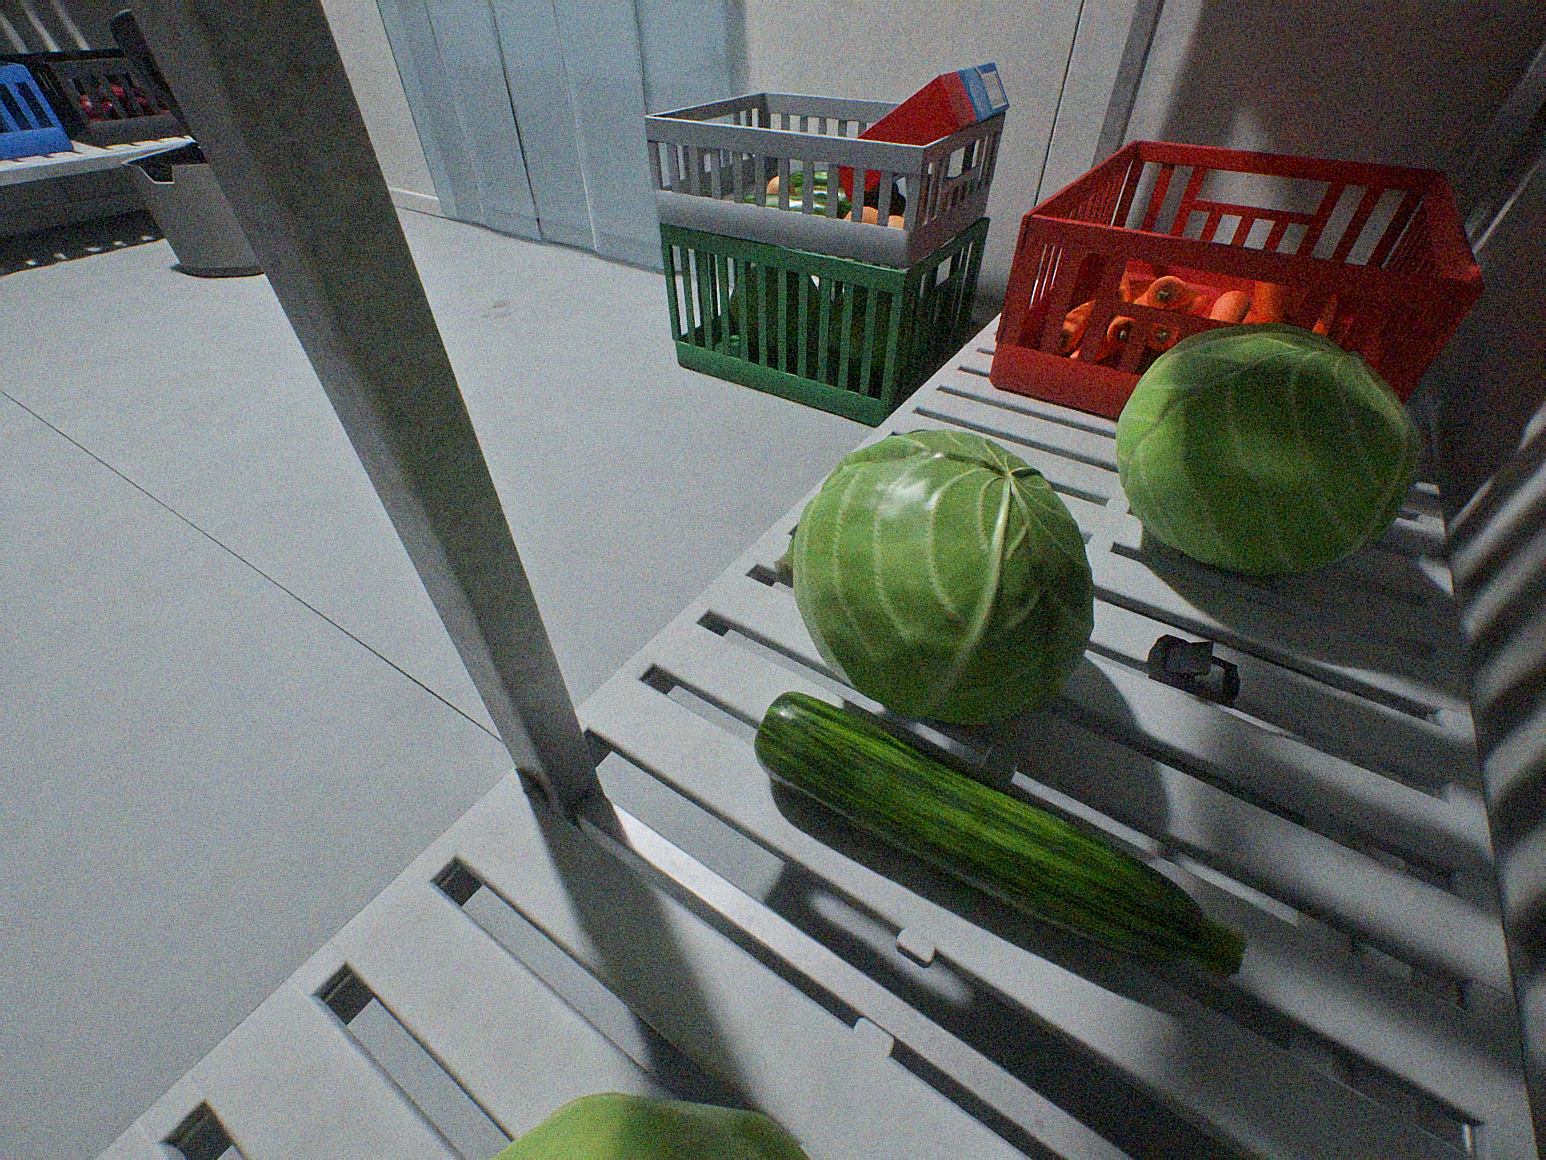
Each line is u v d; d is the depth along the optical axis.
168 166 1.281
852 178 0.856
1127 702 0.360
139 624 0.670
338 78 0.150
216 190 1.325
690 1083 0.395
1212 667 0.379
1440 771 0.330
